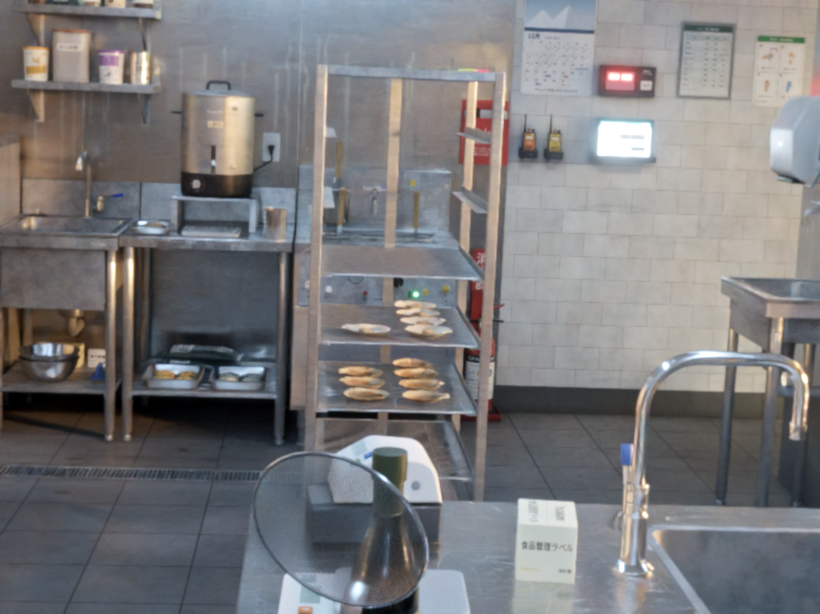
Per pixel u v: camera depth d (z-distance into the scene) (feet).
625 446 6.272
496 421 20.064
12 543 14.084
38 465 16.877
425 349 18.030
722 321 20.688
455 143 20.034
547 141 19.967
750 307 15.033
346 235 19.512
